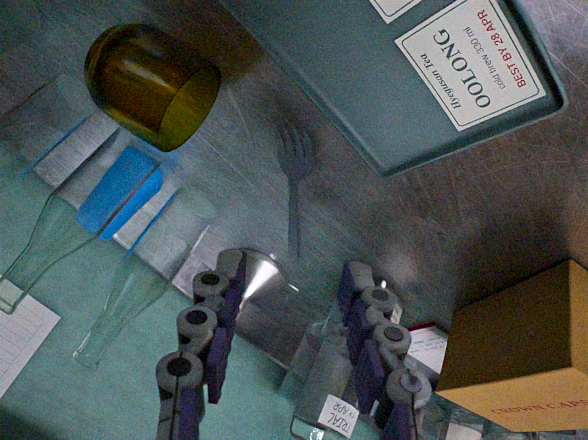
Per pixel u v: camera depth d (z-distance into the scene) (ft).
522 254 1.004
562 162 0.747
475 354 1.102
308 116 0.954
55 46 1.107
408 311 1.496
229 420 1.886
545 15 0.558
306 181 1.149
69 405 1.410
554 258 0.961
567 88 0.630
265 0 0.734
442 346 1.571
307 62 0.816
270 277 1.602
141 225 1.744
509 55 0.619
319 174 1.103
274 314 2.094
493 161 0.825
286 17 0.748
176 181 1.445
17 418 1.272
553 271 0.970
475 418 2.055
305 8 0.717
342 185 1.100
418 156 0.889
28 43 1.146
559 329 0.845
